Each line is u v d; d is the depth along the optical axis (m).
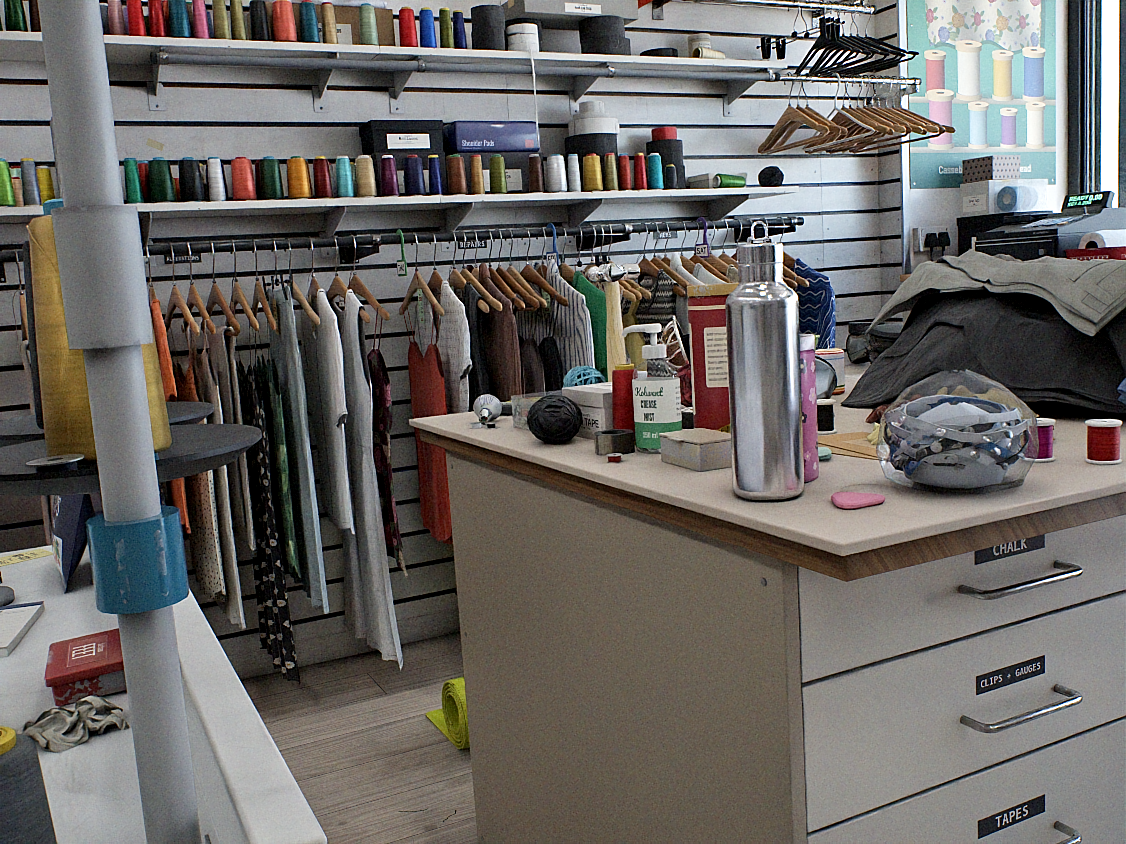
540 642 1.565
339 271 2.974
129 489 0.346
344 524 2.607
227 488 2.488
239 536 2.668
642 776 1.323
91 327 0.334
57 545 1.160
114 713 0.781
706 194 3.220
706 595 1.138
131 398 0.345
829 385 1.738
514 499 1.588
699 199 3.416
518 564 1.605
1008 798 1.193
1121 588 1.248
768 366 1.027
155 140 2.725
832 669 1.054
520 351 2.775
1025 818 1.208
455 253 3.125
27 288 0.541
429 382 2.776
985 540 0.978
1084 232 3.247
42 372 0.422
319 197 2.716
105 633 0.907
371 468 2.652
